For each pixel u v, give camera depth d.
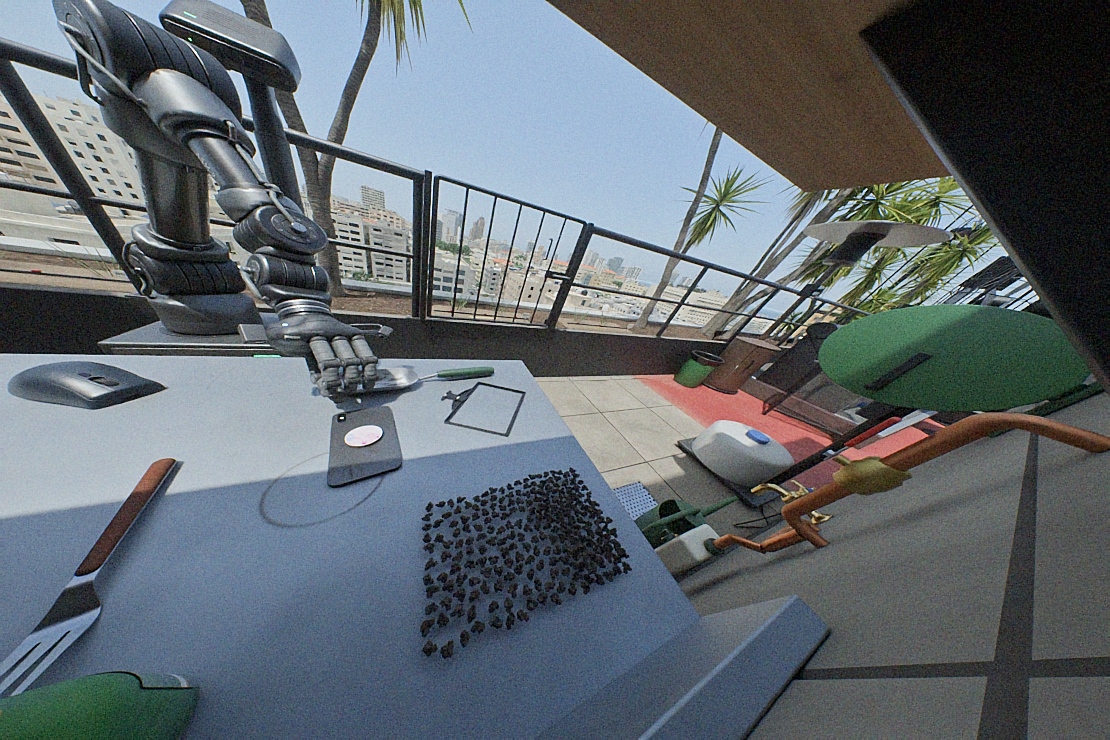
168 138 0.342
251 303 0.622
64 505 0.204
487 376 0.551
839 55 0.079
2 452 0.230
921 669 0.102
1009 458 0.323
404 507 0.257
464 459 0.329
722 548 0.468
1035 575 0.119
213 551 0.197
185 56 0.296
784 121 0.112
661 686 0.135
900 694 0.094
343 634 0.171
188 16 0.369
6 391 0.287
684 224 2.193
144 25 0.274
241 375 0.392
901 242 1.904
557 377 2.196
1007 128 0.052
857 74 0.084
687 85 0.104
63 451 0.241
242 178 0.327
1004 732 0.071
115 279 1.109
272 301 0.331
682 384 2.621
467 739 0.144
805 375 2.381
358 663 0.161
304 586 0.189
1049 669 0.081
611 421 1.719
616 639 0.197
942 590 0.140
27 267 1.070
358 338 0.357
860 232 1.882
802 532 0.367
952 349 0.545
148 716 0.111
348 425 0.335
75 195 0.789
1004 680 0.085
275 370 0.421
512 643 0.183
